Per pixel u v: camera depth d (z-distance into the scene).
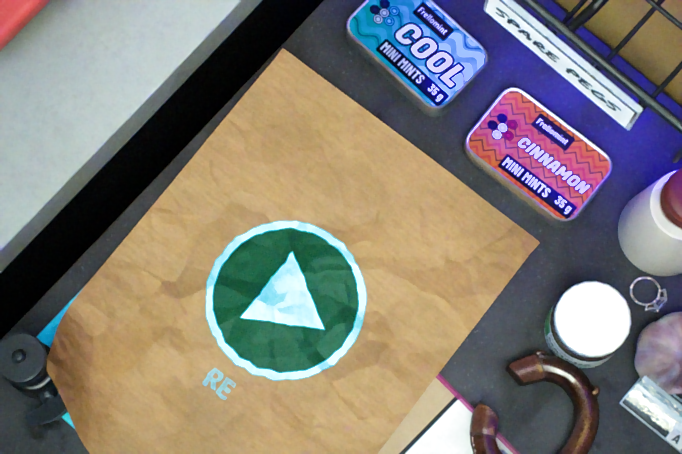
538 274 1.159
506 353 1.147
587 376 1.144
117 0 1.180
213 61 1.230
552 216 1.147
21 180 1.151
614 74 0.678
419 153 1.173
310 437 1.131
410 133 1.181
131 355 1.142
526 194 1.150
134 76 1.168
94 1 1.180
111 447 1.124
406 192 1.167
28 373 1.057
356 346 1.145
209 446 1.129
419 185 1.168
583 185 1.151
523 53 1.194
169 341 1.144
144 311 1.148
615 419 1.138
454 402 1.138
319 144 1.174
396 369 1.141
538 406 1.139
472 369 1.145
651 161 1.177
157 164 1.303
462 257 1.160
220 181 1.168
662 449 1.134
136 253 1.156
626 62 1.193
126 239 1.158
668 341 1.109
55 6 1.179
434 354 1.143
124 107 1.163
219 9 1.179
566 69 0.698
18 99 1.164
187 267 1.155
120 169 1.233
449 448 1.131
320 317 1.148
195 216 1.163
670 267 1.137
